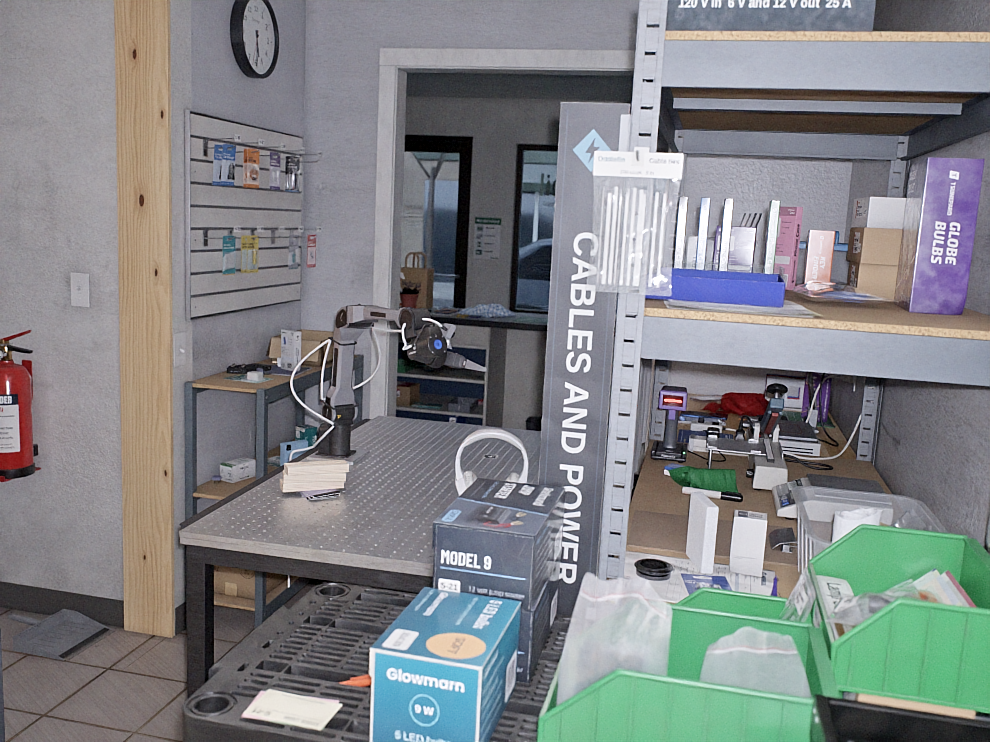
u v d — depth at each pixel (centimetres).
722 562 171.2
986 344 129.5
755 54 130.9
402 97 389.2
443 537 126.0
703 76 132.9
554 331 143.5
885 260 181.3
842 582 134.9
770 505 208.6
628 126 136.2
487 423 562.5
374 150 388.0
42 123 309.7
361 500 225.3
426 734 107.9
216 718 114.0
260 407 313.2
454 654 107.5
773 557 174.2
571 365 143.7
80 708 277.9
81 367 320.2
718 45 131.8
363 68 383.9
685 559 171.7
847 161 346.4
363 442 282.2
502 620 117.3
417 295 580.7
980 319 148.9
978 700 107.8
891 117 206.2
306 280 403.7
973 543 130.1
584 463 145.5
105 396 319.7
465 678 105.5
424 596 123.5
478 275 750.2
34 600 339.0
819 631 115.8
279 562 195.1
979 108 175.6
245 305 353.3
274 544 193.4
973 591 126.9
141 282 307.8
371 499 226.5
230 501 219.6
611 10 357.9
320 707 117.1
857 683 110.8
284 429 400.1
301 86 387.8
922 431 202.0
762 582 162.4
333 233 397.6
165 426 313.8
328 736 112.3
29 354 324.3
